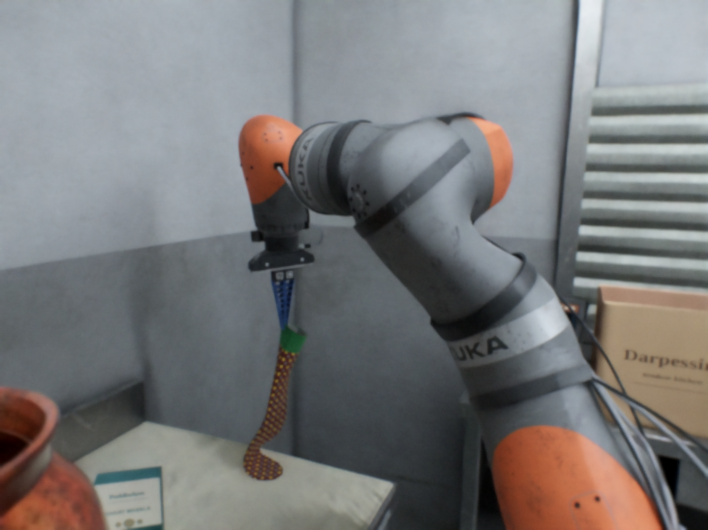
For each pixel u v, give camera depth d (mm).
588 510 482
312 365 1917
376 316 1791
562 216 1475
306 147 733
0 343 914
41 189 963
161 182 1241
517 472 522
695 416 1092
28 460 353
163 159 1241
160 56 1207
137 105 1156
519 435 528
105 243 1106
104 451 1080
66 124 999
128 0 1110
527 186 1547
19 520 354
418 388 1772
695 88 1339
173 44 1243
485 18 1524
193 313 1385
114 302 1140
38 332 979
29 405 451
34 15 926
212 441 1128
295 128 893
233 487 967
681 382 1092
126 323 1176
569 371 533
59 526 375
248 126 879
